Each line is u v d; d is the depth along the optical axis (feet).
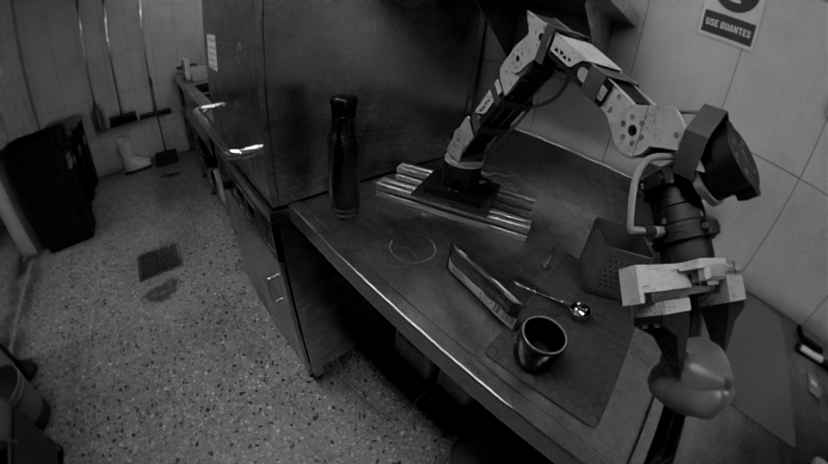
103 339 3.580
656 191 0.893
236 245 6.038
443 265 2.016
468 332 1.591
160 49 7.599
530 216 2.620
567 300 1.835
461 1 2.584
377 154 2.831
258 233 2.844
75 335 3.438
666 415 1.317
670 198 0.843
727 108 1.752
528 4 2.438
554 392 1.310
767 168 1.642
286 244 2.548
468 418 3.755
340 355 3.940
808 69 1.179
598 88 1.041
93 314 3.874
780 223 1.651
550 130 2.982
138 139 8.373
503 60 3.058
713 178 0.700
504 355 1.476
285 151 2.164
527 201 2.602
